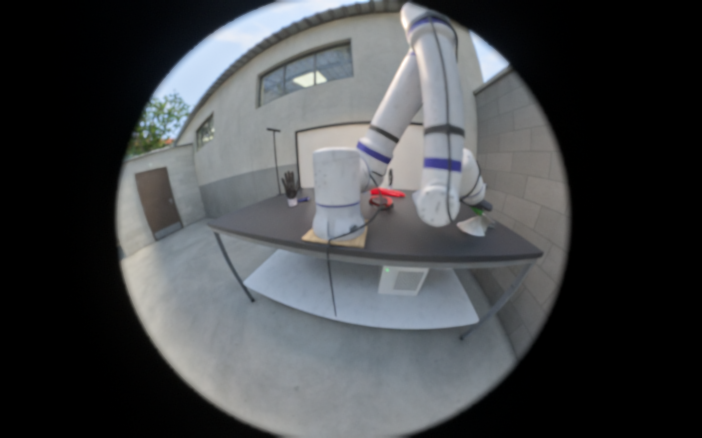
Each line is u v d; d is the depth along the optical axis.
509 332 0.332
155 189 1.512
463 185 0.293
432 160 0.232
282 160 1.810
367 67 1.001
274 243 0.463
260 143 1.791
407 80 0.253
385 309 0.715
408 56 0.211
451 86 0.138
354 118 1.340
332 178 0.355
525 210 0.466
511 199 0.615
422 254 0.334
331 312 0.718
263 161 1.907
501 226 0.436
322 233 0.414
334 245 0.405
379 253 0.364
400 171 1.384
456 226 0.483
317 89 1.265
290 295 0.831
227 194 2.537
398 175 1.407
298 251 0.457
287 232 0.494
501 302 0.330
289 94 1.361
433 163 0.232
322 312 0.717
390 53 0.832
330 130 1.383
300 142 1.521
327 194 0.377
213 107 1.707
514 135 0.449
